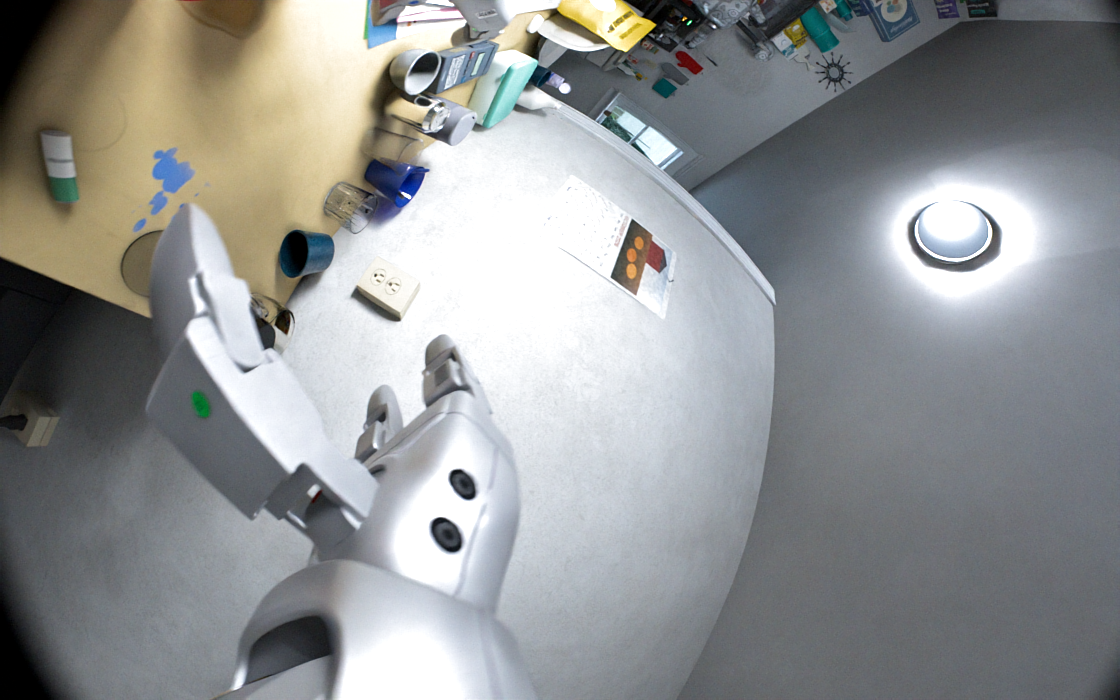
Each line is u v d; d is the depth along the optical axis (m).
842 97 1.018
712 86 1.644
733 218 1.945
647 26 0.397
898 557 0.312
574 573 0.507
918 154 0.494
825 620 0.379
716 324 0.946
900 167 0.608
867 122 0.807
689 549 0.684
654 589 0.593
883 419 0.578
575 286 0.673
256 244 0.180
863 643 0.235
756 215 1.702
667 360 0.775
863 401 0.684
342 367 0.377
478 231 0.573
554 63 1.814
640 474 0.652
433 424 0.074
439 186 0.538
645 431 0.686
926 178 0.474
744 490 0.870
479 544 0.051
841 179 1.012
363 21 0.099
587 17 0.362
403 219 0.483
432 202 0.524
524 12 0.295
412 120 0.295
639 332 0.743
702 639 0.634
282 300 0.297
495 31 0.124
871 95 0.749
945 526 0.232
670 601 0.608
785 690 0.291
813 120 1.328
